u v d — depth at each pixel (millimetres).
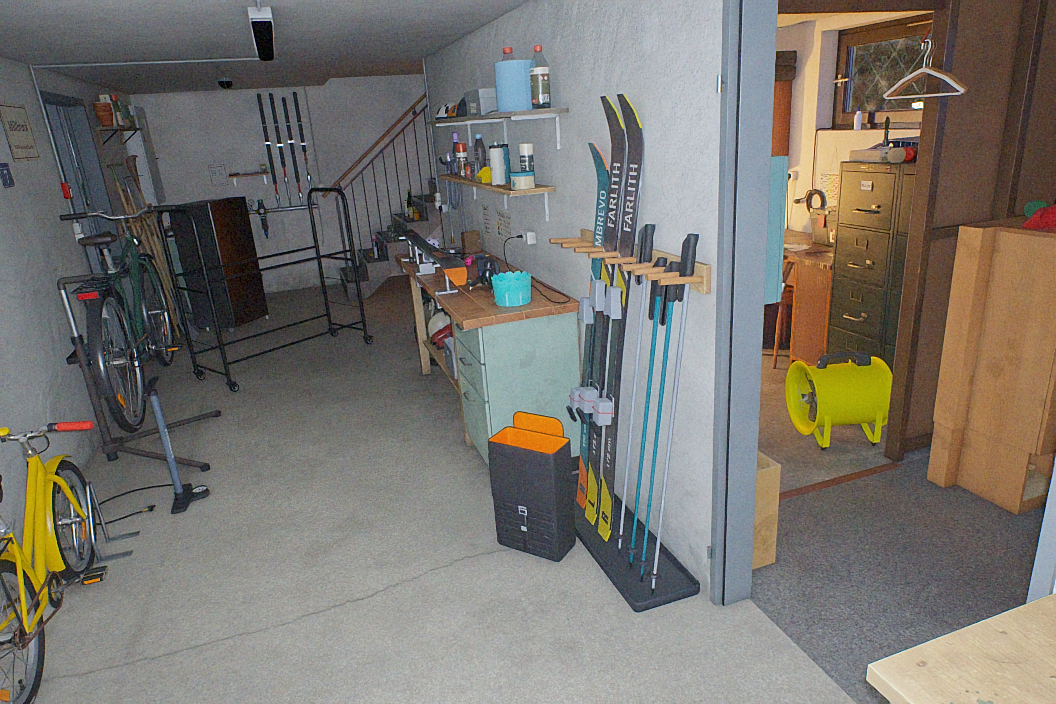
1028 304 2603
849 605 2372
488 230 4414
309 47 4187
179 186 7235
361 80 7534
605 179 2659
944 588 2421
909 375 3133
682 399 2402
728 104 1870
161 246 6640
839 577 2514
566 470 2645
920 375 3261
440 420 4101
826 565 2584
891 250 3524
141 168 6406
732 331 2080
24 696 2148
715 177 1995
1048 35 2927
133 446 4036
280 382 4927
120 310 3457
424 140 7942
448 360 4146
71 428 2490
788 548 2698
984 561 2546
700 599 2451
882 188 3509
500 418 3177
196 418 4269
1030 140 3066
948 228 2990
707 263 2110
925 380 3282
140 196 6200
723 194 1956
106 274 3594
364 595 2596
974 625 1091
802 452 3431
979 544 2643
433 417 4150
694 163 2084
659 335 2481
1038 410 2636
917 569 2528
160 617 2552
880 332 3682
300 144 7512
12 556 2231
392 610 2504
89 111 5257
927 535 2719
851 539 2727
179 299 4870
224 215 6089
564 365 3211
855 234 3730
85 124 5119
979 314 2772
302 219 7741
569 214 3088
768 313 4979
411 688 2148
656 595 2478
